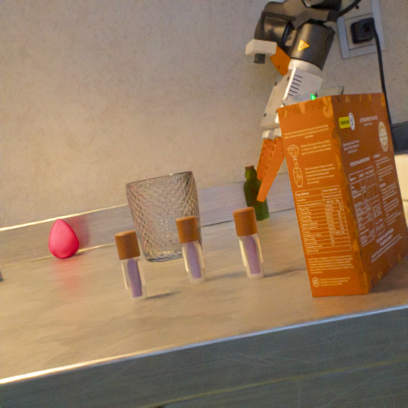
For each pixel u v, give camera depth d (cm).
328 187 41.5
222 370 38.6
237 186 102.4
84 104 108.2
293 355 38.5
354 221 41.3
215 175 108.7
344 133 42.0
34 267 93.9
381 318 38.2
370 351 38.4
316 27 93.2
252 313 42.2
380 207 46.7
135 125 108.4
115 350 40.0
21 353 44.4
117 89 108.0
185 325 42.5
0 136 108.9
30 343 46.7
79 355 40.6
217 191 102.5
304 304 41.9
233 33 107.0
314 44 93.2
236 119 108.0
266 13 94.6
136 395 38.8
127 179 109.0
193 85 107.7
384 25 106.6
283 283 49.4
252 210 52.7
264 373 38.6
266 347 38.5
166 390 38.7
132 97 108.0
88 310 54.2
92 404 38.9
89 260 88.8
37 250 103.6
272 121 93.1
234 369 38.6
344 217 41.3
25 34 107.6
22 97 108.3
